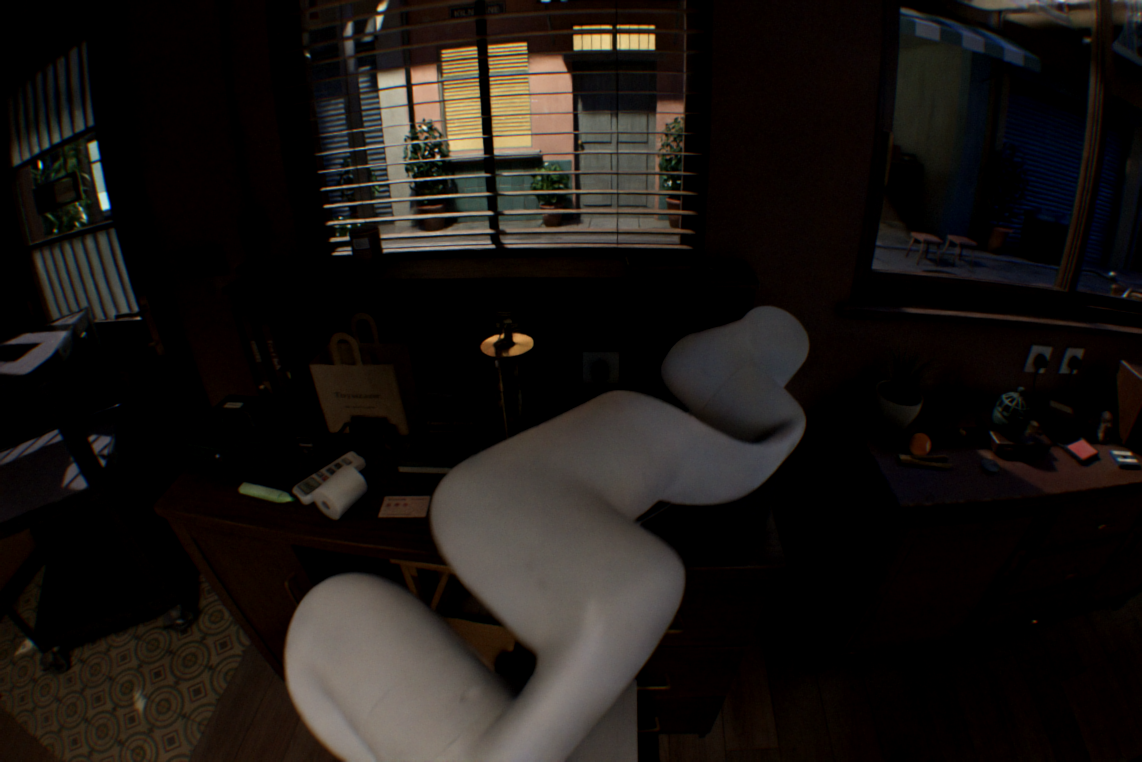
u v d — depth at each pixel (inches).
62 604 45.61
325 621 9.65
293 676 9.81
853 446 46.07
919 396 42.81
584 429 11.74
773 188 40.51
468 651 10.08
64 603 45.86
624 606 8.15
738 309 42.56
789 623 58.09
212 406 58.35
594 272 40.76
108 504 43.20
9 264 49.28
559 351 43.45
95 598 48.11
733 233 42.86
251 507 34.62
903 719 43.94
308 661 9.48
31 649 43.57
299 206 45.92
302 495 35.03
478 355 50.46
